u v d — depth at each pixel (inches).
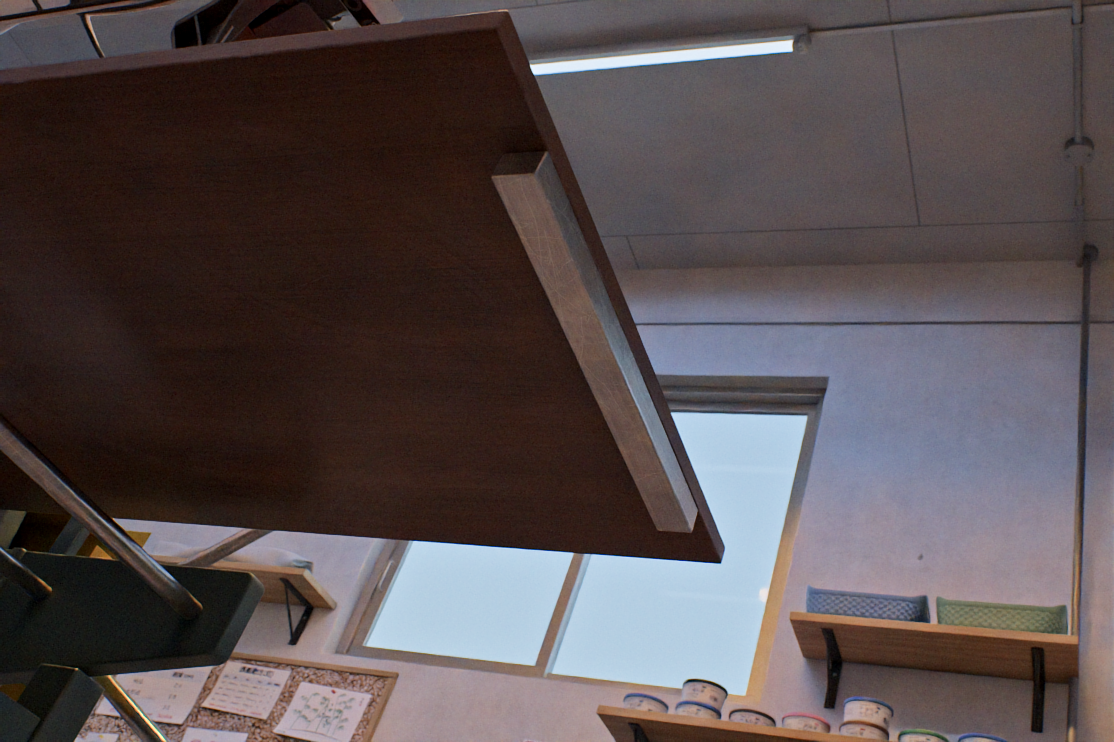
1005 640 101.59
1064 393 127.05
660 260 158.08
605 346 32.17
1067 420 124.54
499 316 33.90
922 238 143.38
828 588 118.46
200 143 31.34
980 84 124.60
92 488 50.25
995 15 117.52
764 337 145.20
